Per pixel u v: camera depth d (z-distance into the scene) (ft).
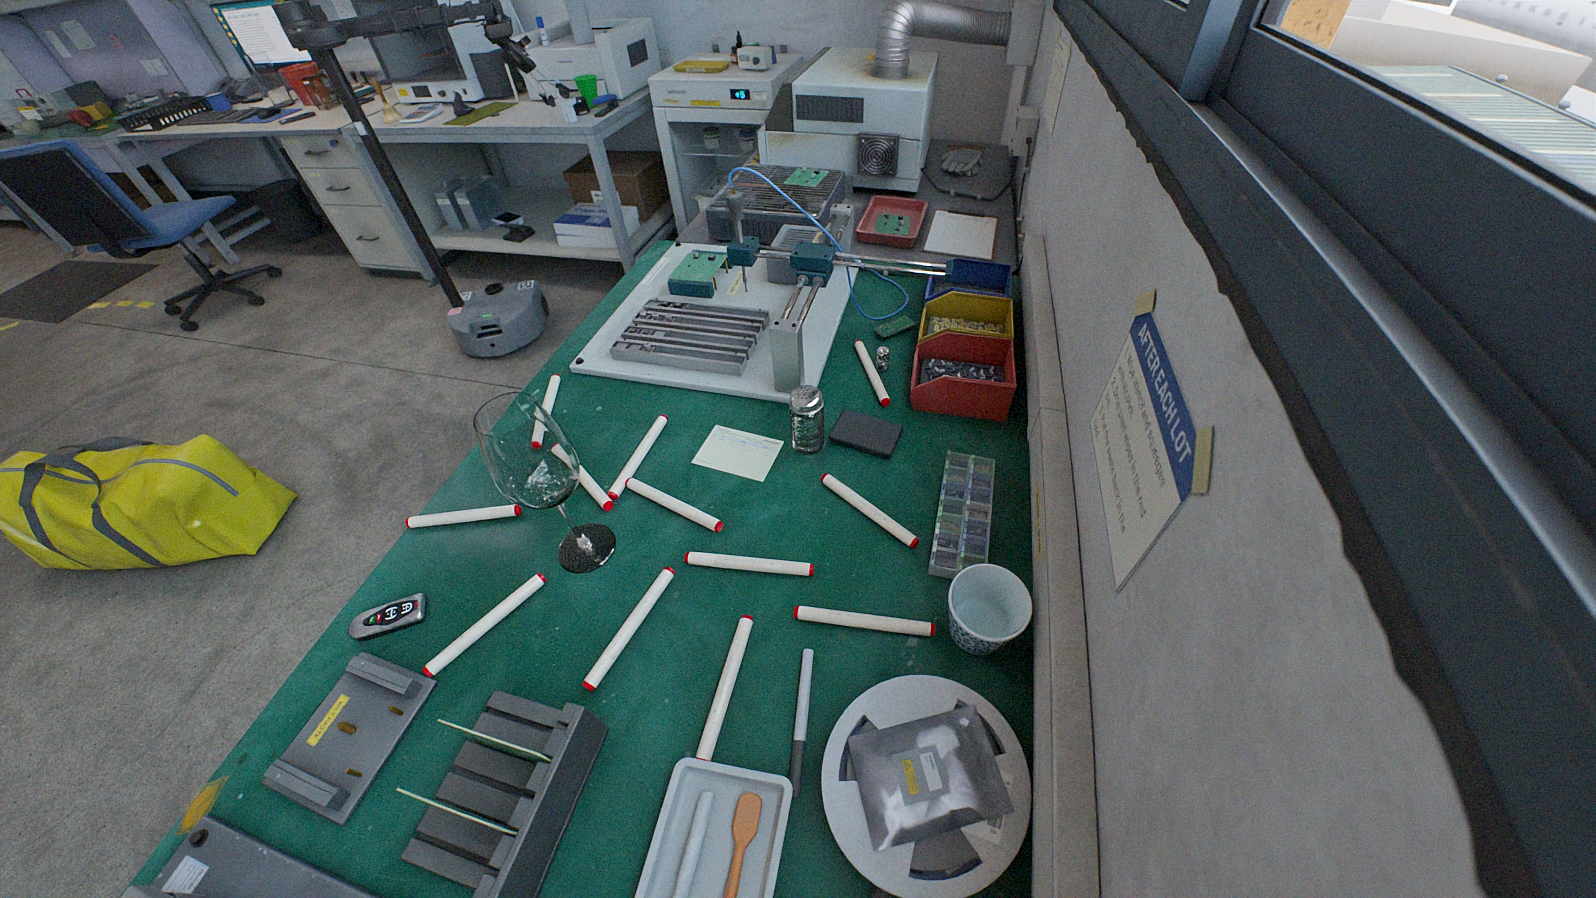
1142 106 1.658
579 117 6.132
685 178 7.344
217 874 1.281
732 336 2.827
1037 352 2.388
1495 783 0.413
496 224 8.158
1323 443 0.709
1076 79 2.705
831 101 4.124
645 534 2.138
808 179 4.160
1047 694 1.449
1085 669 1.440
